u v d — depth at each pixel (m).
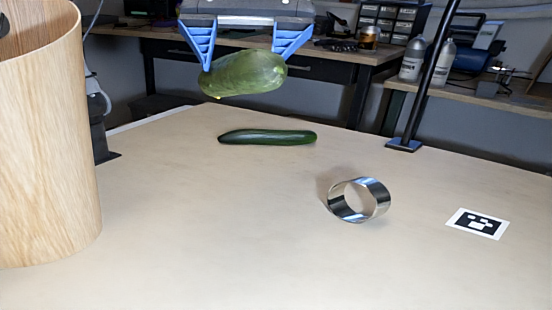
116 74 2.579
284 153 0.933
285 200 0.771
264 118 1.104
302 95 2.375
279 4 0.440
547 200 0.798
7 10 0.533
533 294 0.580
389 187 0.817
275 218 0.722
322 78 1.698
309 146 0.965
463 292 0.581
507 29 1.721
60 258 0.620
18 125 0.450
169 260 0.625
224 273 0.604
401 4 1.660
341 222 0.716
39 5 0.518
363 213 0.740
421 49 1.493
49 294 0.562
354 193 0.796
